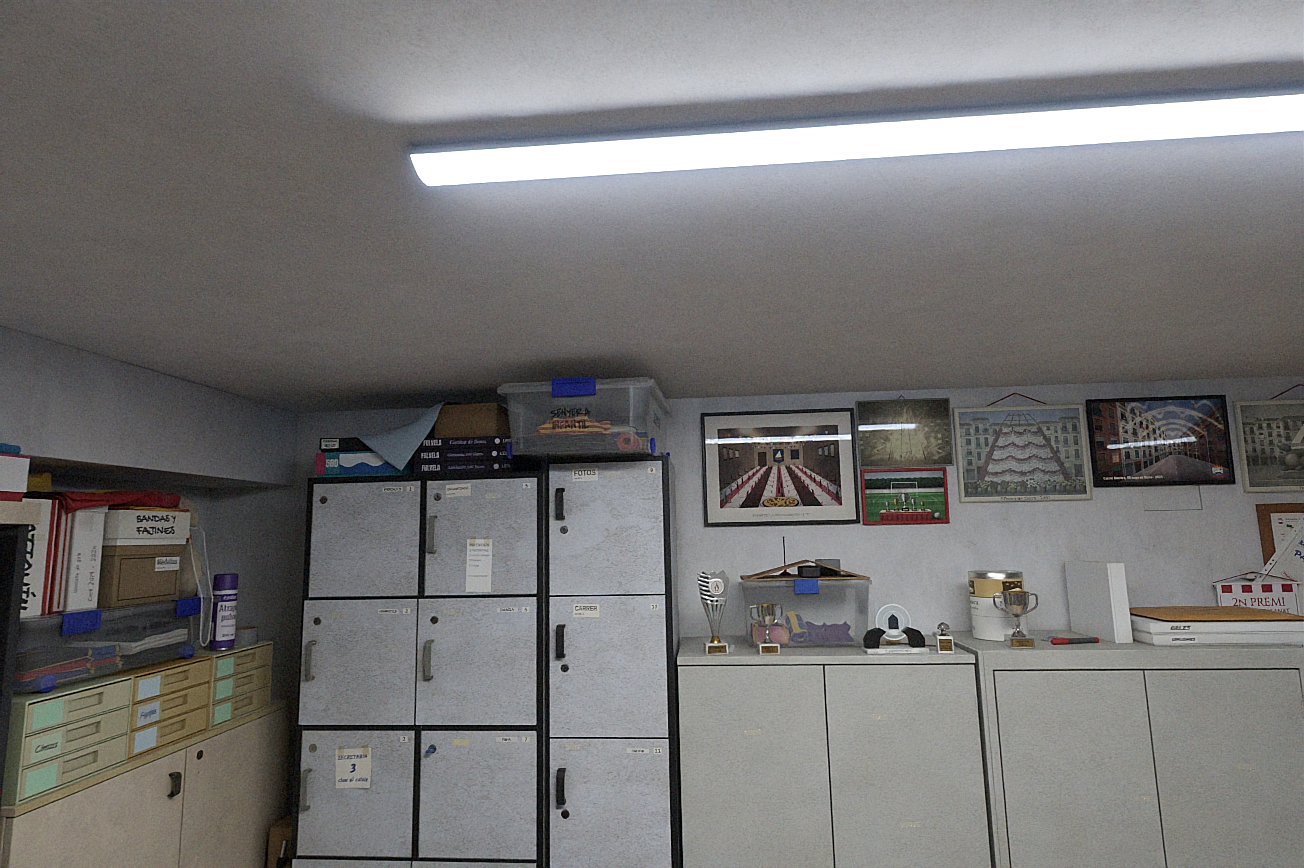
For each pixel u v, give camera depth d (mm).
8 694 1441
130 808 1708
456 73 738
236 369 1968
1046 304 1544
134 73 727
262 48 694
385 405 2536
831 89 777
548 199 1017
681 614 2418
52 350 1654
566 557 2065
